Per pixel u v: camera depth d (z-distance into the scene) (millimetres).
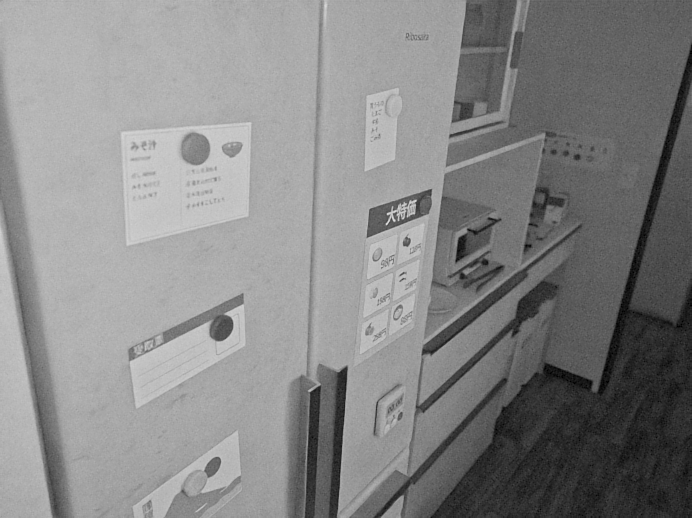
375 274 890
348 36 686
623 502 2403
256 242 657
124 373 559
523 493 2415
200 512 710
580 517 2317
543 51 2789
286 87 627
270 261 685
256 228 650
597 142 2748
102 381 542
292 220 697
